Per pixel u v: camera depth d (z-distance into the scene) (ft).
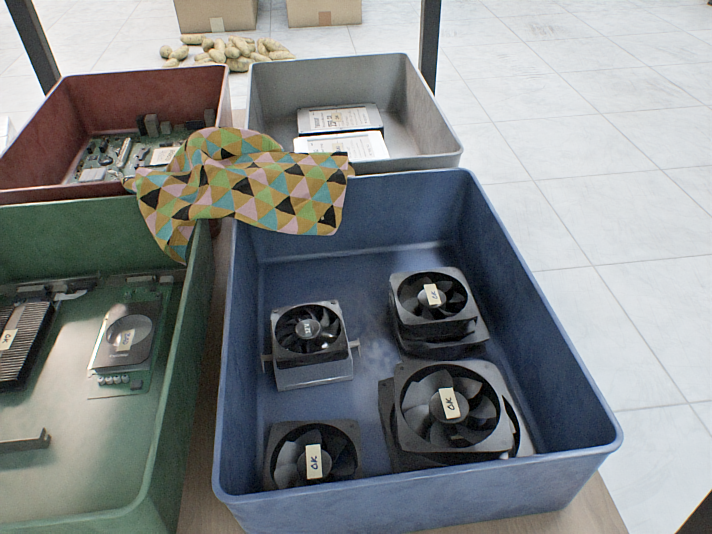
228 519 1.450
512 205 3.698
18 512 1.467
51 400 1.748
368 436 1.615
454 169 2.115
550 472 1.234
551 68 5.580
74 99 3.067
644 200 3.699
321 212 2.025
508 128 4.576
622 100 4.938
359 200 2.142
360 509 1.241
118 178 2.709
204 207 1.886
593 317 2.876
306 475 1.451
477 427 1.549
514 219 3.573
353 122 3.047
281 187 2.029
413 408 1.510
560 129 4.536
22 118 5.005
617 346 2.718
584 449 1.184
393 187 2.127
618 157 4.154
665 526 2.040
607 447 1.186
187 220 1.899
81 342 1.938
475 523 1.424
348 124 3.029
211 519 1.451
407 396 1.561
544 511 1.416
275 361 1.700
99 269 2.200
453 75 5.509
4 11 7.851
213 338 1.952
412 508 1.279
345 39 6.467
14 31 7.088
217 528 1.432
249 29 6.827
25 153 2.487
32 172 2.521
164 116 3.207
